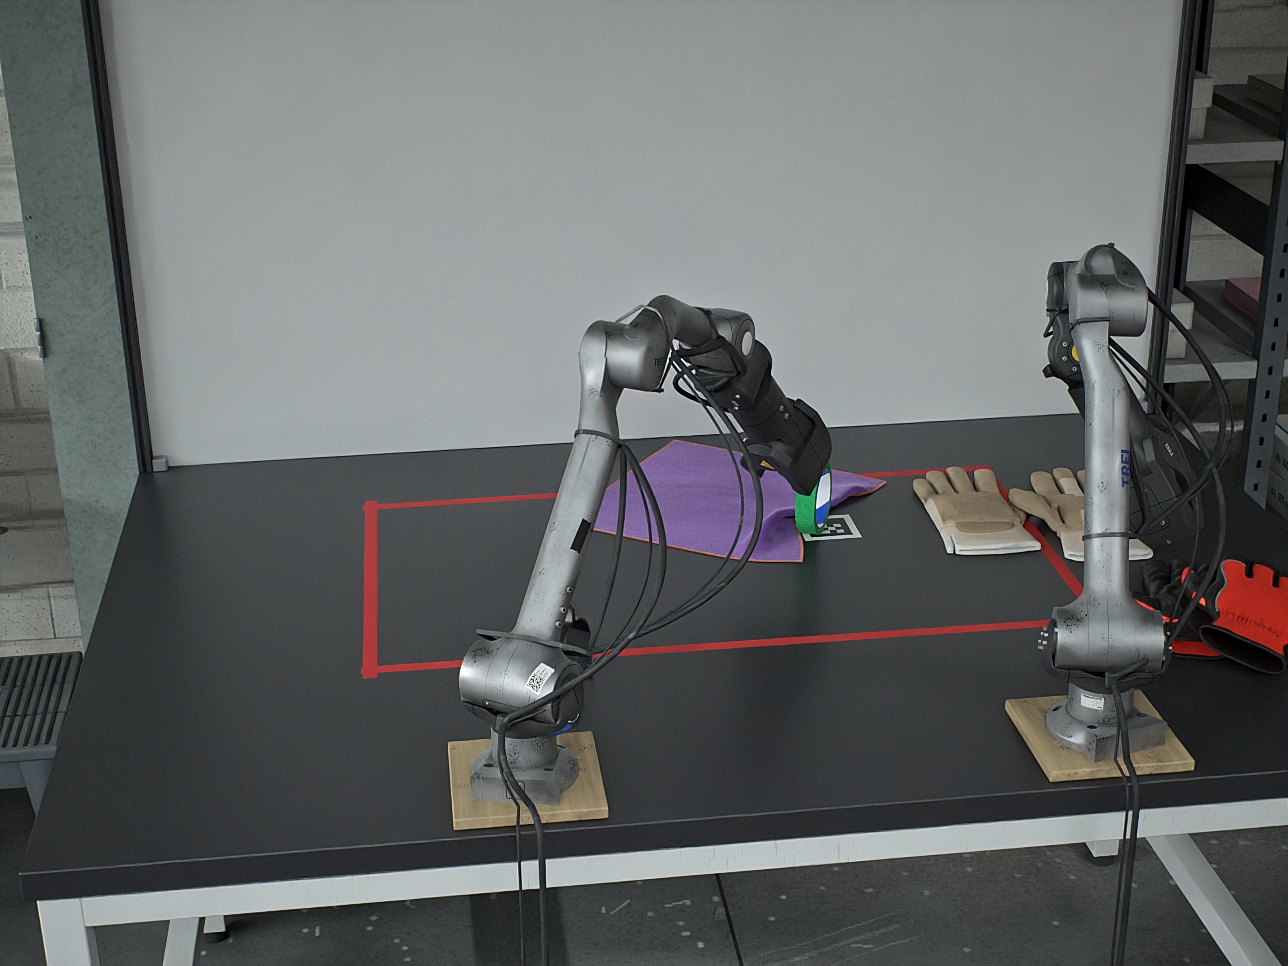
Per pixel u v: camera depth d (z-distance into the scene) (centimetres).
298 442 272.6
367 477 266.7
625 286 269.9
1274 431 305.3
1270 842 319.6
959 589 231.5
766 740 198.9
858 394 280.9
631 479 264.5
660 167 263.9
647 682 210.8
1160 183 274.2
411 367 270.5
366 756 196.9
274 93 253.3
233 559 242.1
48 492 334.7
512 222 264.2
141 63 249.6
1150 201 275.1
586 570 237.7
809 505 241.5
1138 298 195.0
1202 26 323.1
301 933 299.5
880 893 307.5
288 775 193.6
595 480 189.5
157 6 247.1
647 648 218.2
